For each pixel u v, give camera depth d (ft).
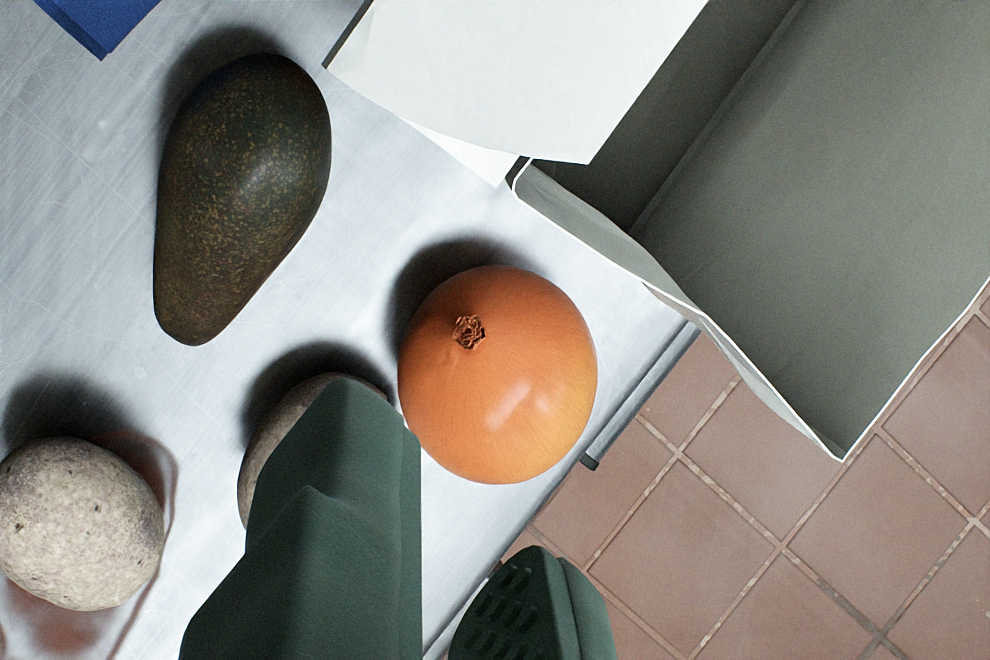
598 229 1.310
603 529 5.361
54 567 1.898
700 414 5.320
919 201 1.417
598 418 2.151
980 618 5.621
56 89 1.962
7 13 1.936
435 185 2.051
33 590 1.934
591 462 2.406
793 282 1.581
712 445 5.348
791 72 1.963
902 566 5.538
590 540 5.364
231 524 2.111
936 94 1.564
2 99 1.956
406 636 0.415
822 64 1.887
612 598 5.425
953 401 5.429
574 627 0.524
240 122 1.783
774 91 1.980
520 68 0.753
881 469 5.448
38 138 1.972
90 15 1.881
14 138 1.968
